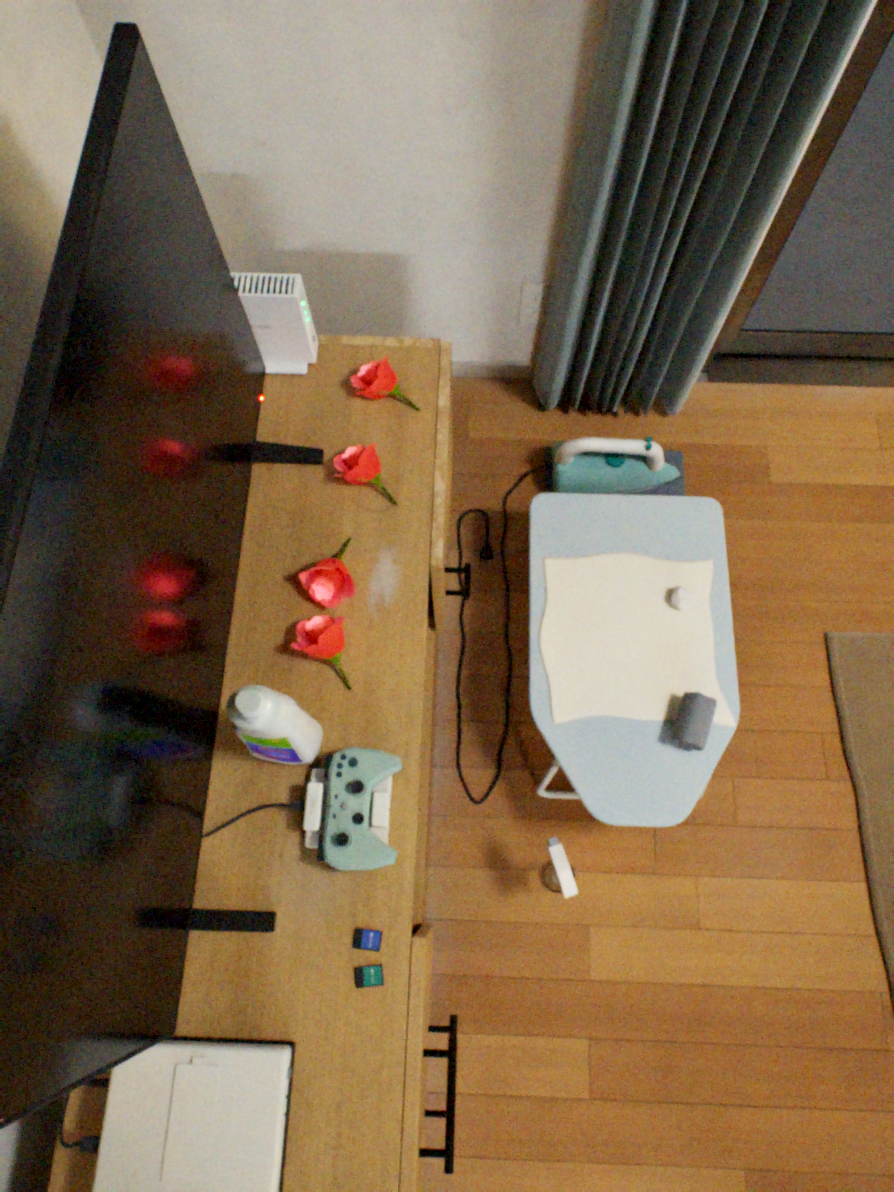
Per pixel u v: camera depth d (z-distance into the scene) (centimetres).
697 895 144.2
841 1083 134.0
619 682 137.1
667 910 143.3
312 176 131.3
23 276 96.1
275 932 100.0
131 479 73.9
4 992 55.7
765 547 167.1
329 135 123.9
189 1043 91.5
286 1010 97.0
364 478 117.8
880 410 178.1
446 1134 100.0
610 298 147.6
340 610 114.4
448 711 155.7
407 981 98.0
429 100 117.8
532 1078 134.5
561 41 108.8
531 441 176.0
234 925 98.4
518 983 139.4
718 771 151.5
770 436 176.0
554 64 111.9
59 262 62.9
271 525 119.0
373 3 105.0
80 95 108.4
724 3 93.4
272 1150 87.4
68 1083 65.4
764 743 153.3
